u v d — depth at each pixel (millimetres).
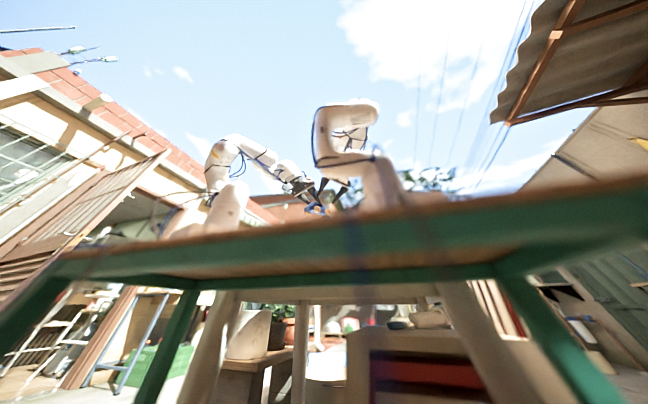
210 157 616
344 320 4492
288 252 184
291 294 489
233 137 649
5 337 246
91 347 1622
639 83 1335
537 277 2912
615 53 1203
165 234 2467
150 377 377
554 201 141
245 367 686
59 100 1783
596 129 1673
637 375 1761
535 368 345
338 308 4991
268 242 200
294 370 790
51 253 1080
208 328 478
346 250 169
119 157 2184
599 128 1651
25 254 1180
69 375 1519
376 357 88
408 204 142
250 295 522
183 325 449
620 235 136
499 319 474
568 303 2509
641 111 1390
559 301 2639
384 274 374
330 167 407
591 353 1893
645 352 1828
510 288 300
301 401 728
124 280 373
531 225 135
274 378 986
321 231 189
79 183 1763
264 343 792
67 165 1777
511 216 143
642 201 124
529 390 270
